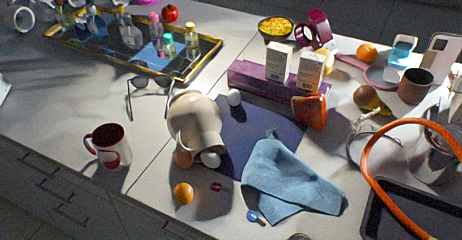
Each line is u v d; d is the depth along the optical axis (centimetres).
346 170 89.3
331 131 98.6
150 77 110.5
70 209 133.8
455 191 84.4
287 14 320.5
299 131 98.5
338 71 116.8
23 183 141.3
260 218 80.7
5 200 191.8
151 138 98.3
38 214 167.6
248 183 83.2
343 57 120.2
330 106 105.5
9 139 99.7
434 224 78.4
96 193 106.9
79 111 106.4
